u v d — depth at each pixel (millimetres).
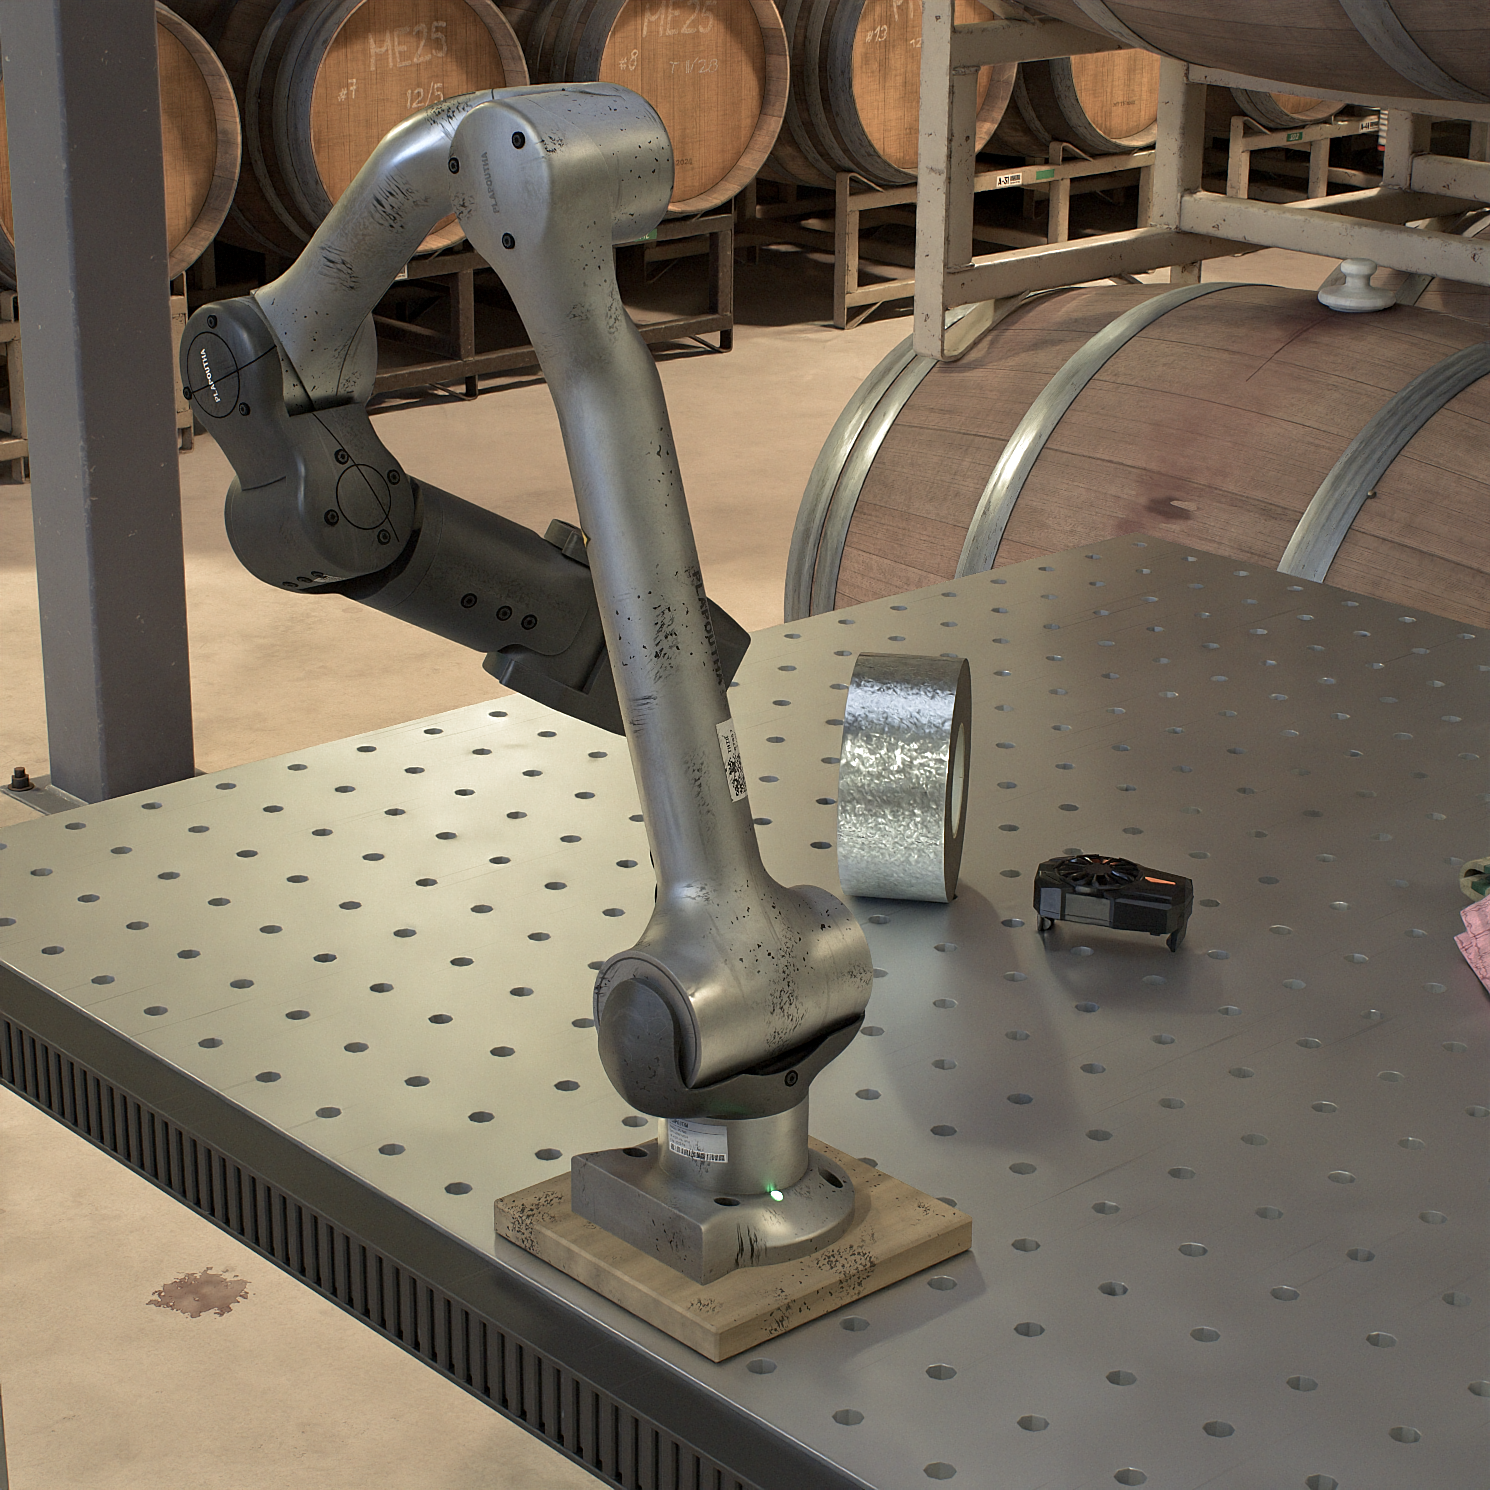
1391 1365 1284
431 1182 1427
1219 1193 1424
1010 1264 1361
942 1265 1359
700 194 7036
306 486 1420
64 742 4423
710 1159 1329
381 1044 1565
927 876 1696
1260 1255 1370
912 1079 1534
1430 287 3515
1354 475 2696
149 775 4413
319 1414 2933
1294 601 2297
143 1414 2930
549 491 6071
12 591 5412
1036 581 2339
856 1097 1514
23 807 4427
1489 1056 1565
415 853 1809
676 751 1302
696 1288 1305
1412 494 2663
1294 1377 1276
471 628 1504
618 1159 1355
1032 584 2332
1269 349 2857
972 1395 1259
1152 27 2795
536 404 6749
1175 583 2338
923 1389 1263
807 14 7208
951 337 3117
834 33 7168
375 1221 1398
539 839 1832
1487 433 2683
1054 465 2892
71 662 4357
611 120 1275
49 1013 1603
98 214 4130
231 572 5533
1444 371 2762
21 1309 3110
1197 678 2126
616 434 1285
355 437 1441
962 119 3009
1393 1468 1212
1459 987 1644
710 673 1307
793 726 2025
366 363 1448
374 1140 1466
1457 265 3019
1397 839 1845
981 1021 1598
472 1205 1407
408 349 7249
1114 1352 1292
